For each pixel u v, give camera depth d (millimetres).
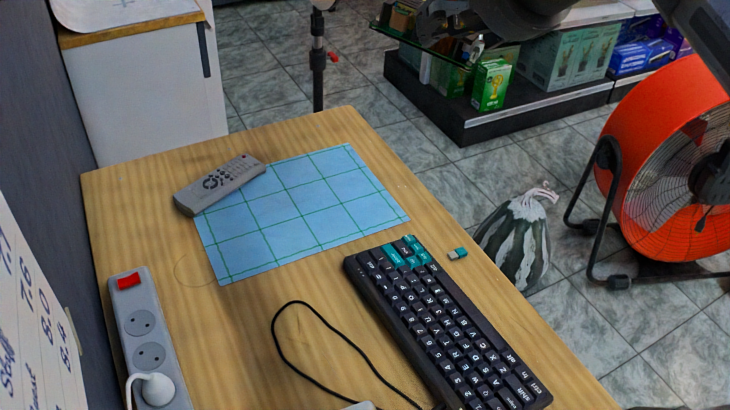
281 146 933
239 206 813
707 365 1463
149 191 830
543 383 612
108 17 1177
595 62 2363
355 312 680
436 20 477
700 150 1463
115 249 735
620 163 1411
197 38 1251
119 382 584
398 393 595
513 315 686
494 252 1542
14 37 562
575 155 2220
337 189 854
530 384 586
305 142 945
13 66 518
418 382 609
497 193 2009
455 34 510
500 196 1997
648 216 1648
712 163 1388
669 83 1366
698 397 1383
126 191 827
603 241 1842
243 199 826
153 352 579
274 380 601
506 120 2238
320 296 696
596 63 2371
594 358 1481
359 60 2744
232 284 702
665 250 1667
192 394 580
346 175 881
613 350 1502
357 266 708
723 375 1436
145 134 1340
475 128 2172
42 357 314
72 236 621
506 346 626
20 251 344
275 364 617
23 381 262
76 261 595
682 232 1726
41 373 300
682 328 1565
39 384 288
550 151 2231
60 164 692
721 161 1357
